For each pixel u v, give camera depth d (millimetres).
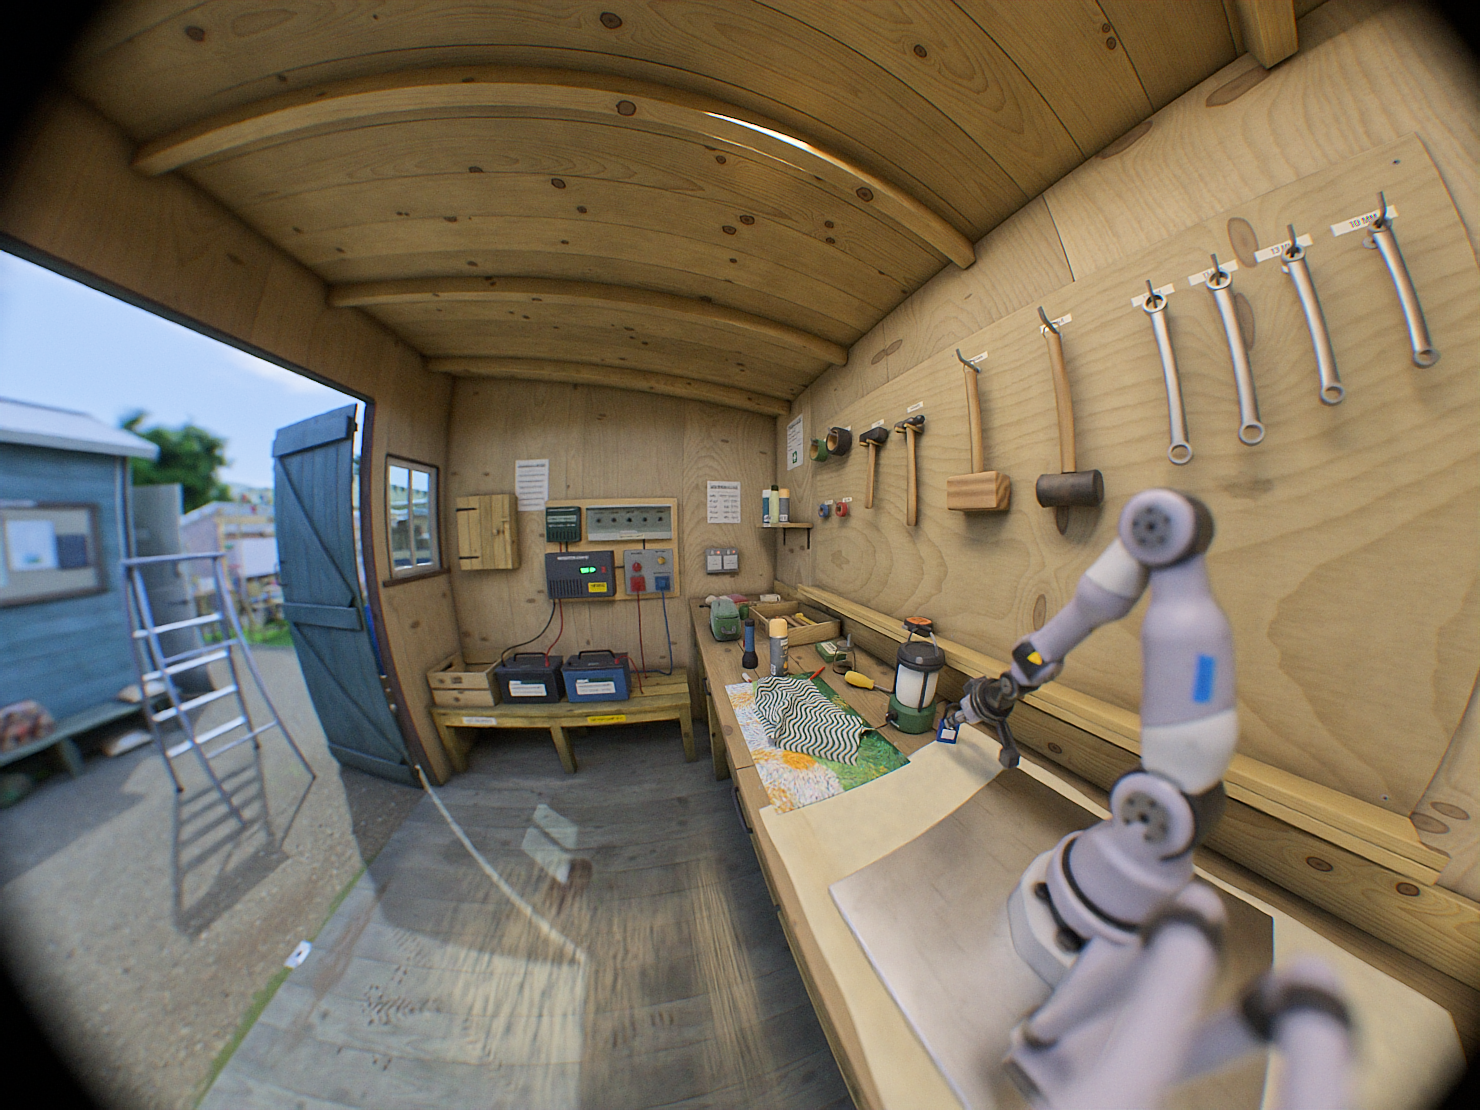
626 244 547
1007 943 125
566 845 796
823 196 409
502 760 1152
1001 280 403
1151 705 115
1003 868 205
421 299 487
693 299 791
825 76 171
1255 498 120
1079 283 265
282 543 513
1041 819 250
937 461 664
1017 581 480
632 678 1570
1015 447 462
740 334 986
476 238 403
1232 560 149
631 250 570
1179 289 139
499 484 1304
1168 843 68
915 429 688
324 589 610
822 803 376
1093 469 301
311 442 514
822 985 133
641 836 918
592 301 699
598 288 684
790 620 1242
